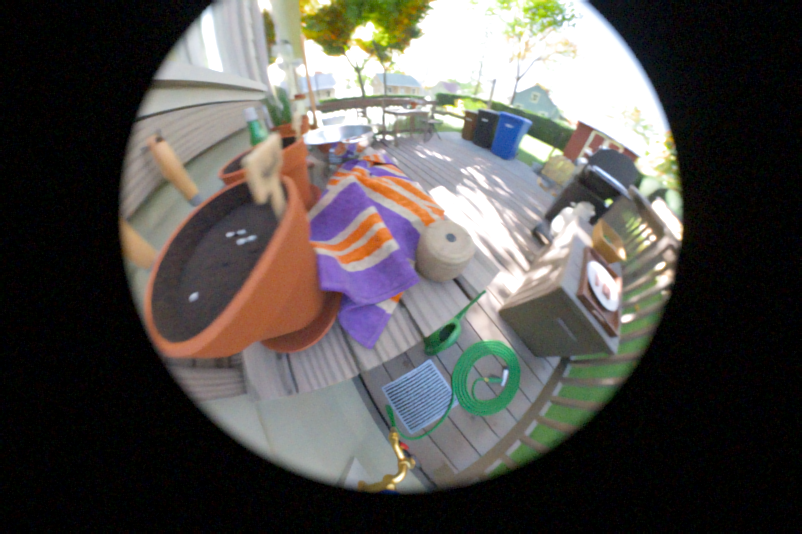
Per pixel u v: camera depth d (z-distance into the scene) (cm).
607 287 26.3
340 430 14.6
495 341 60.4
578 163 87.3
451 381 48.1
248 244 8.5
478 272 20.1
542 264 75.1
